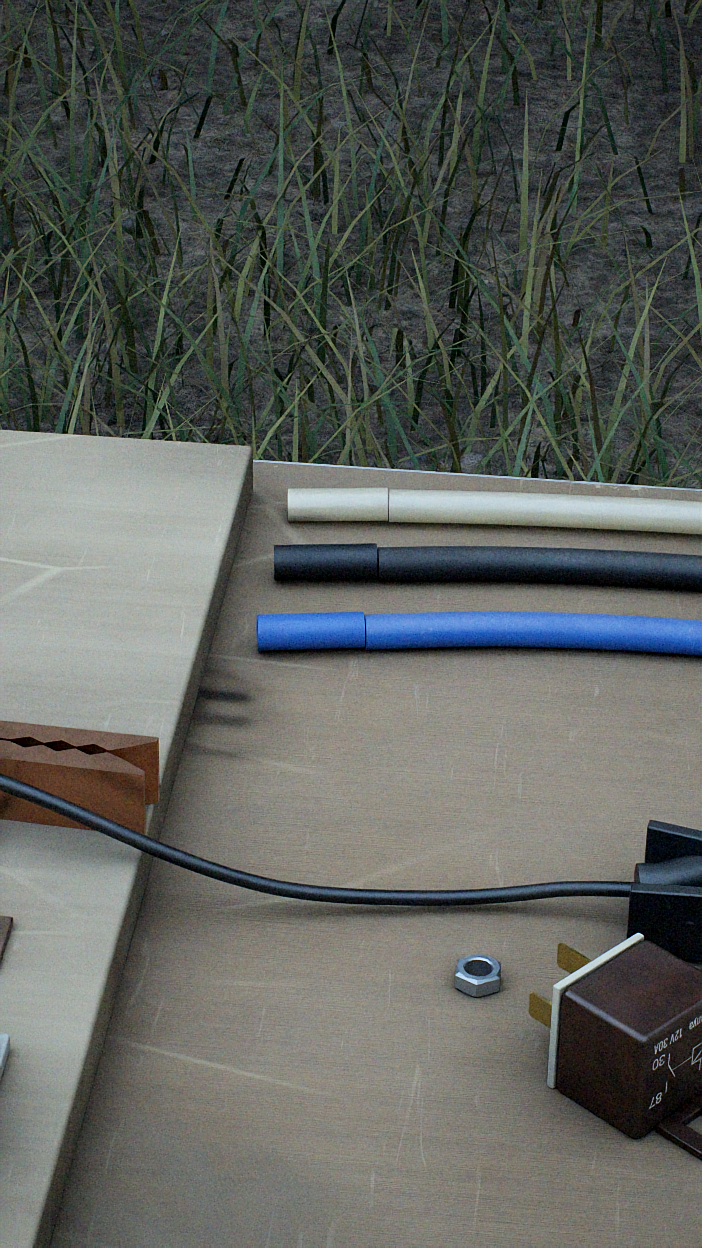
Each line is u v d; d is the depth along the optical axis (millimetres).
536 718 826
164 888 761
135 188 2545
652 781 803
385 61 2624
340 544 879
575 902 759
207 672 842
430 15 2873
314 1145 684
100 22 2842
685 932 735
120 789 747
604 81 2750
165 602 843
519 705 832
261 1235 660
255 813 788
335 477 933
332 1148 683
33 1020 695
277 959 739
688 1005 682
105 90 2711
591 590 881
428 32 2838
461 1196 671
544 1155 683
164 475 901
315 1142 685
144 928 748
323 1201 669
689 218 2523
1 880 738
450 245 2461
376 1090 700
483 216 2514
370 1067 707
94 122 2475
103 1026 707
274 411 2237
